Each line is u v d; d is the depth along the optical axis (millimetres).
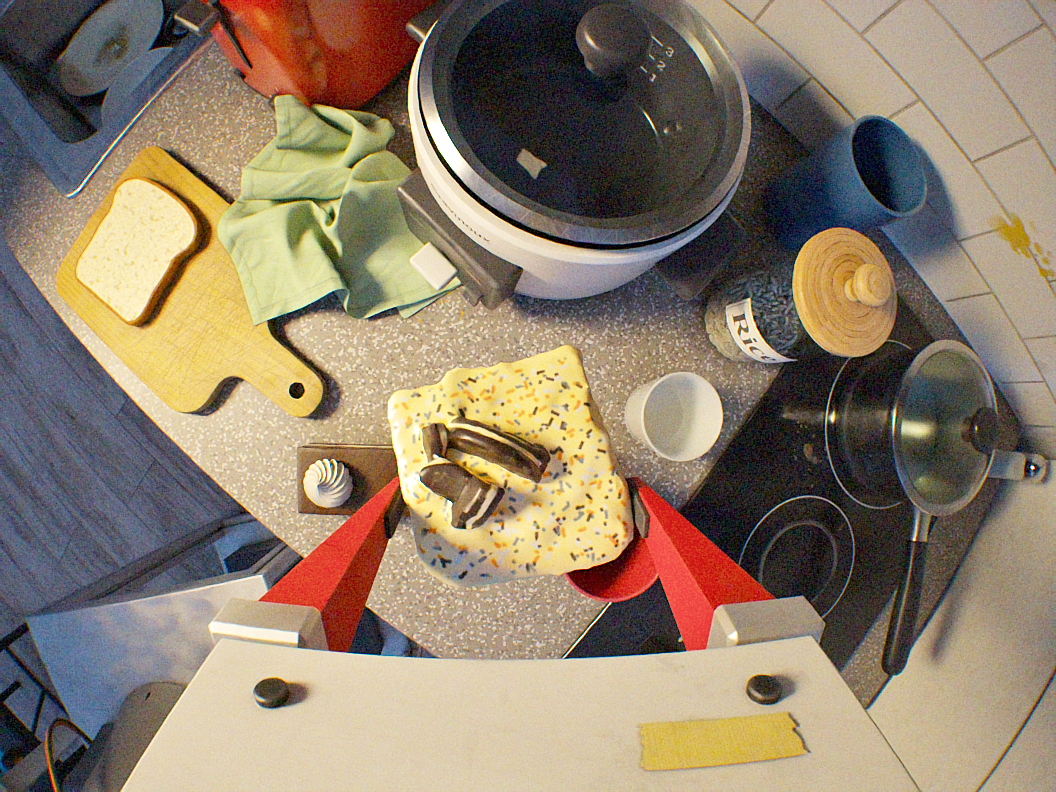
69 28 489
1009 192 328
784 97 447
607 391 446
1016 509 489
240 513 1231
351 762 61
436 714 72
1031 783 247
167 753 55
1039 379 449
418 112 279
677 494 454
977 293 448
